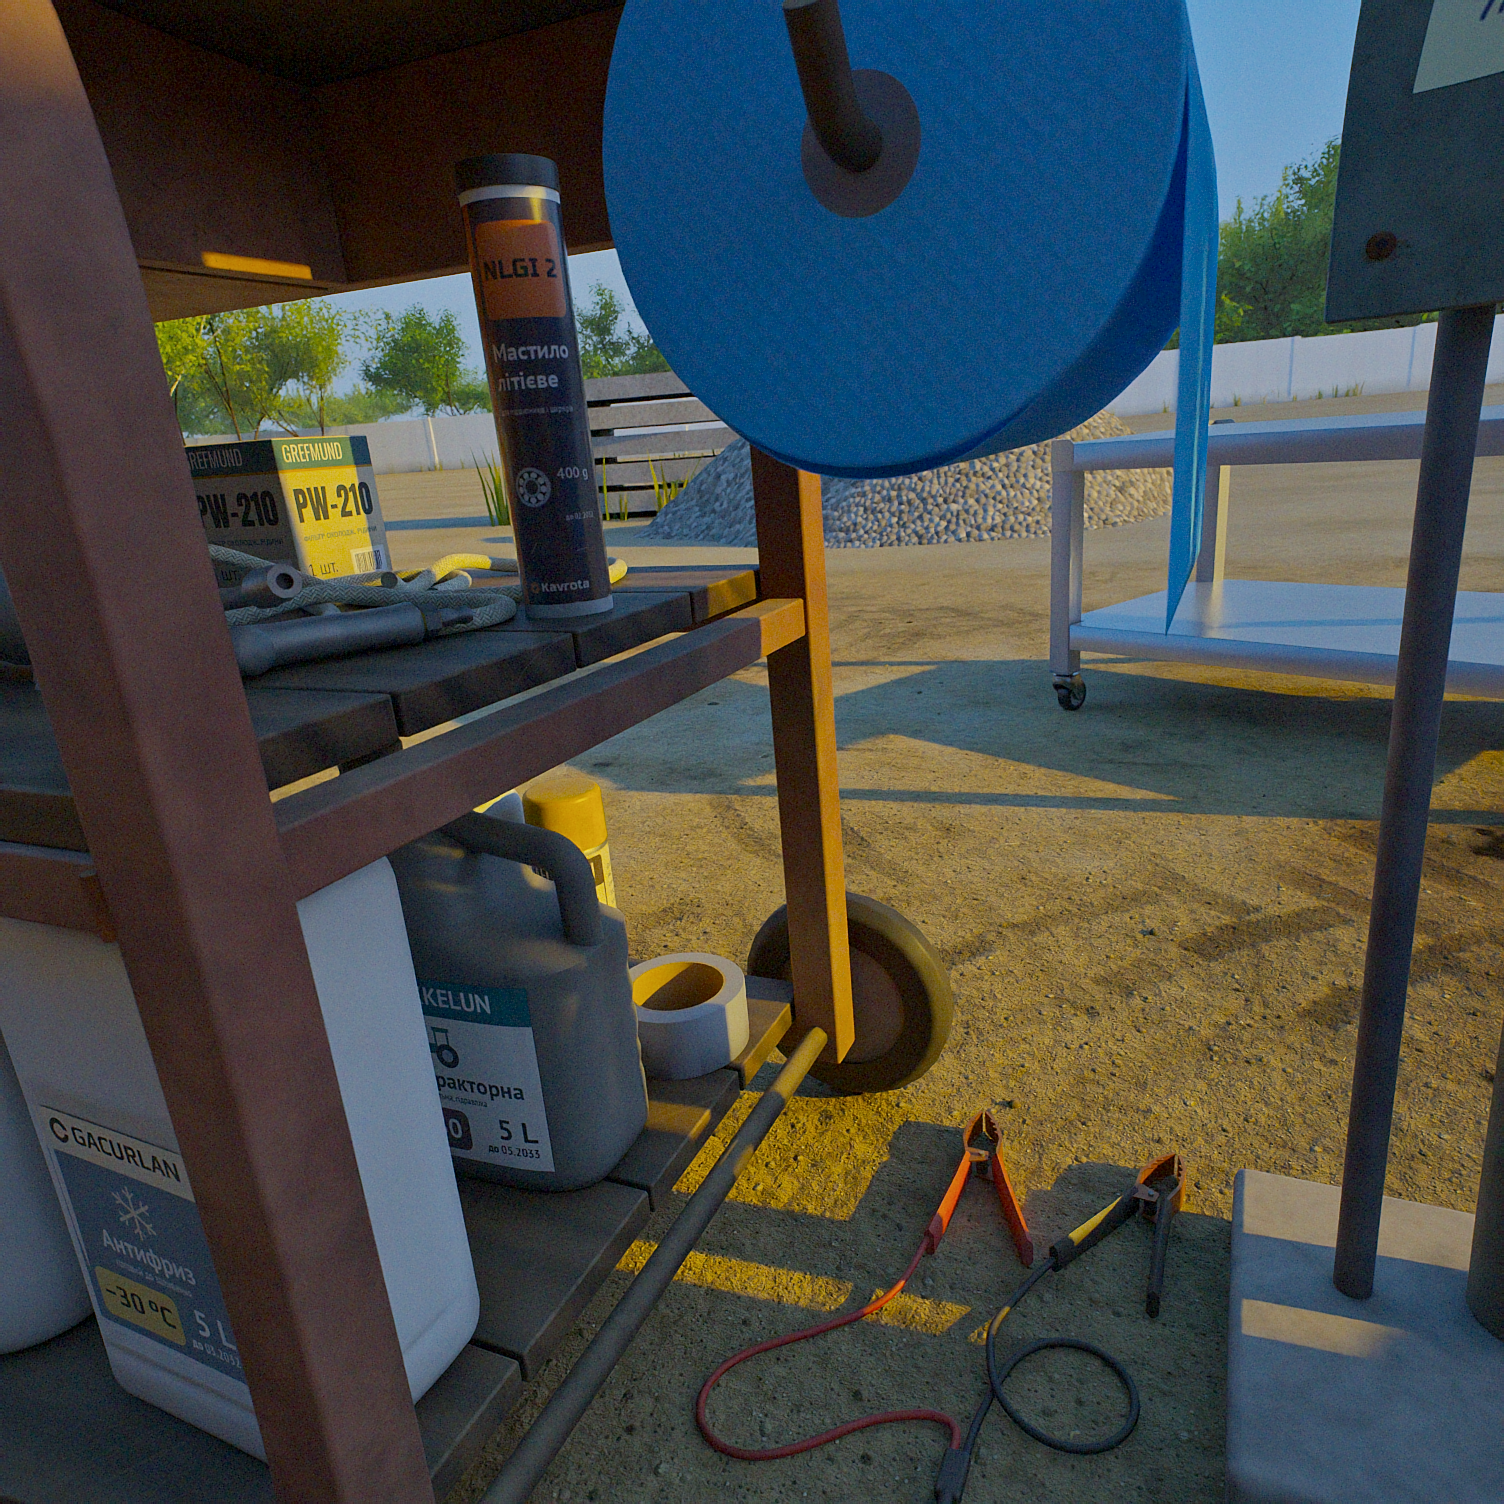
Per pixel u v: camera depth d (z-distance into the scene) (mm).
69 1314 607
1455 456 505
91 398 291
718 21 352
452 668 496
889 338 361
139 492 305
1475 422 502
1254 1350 631
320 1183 380
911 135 339
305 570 817
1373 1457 568
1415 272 475
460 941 649
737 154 363
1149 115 312
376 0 674
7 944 468
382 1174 506
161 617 313
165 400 310
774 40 347
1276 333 42238
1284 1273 683
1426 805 561
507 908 680
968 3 322
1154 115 312
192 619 322
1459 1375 610
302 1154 372
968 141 333
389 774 413
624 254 390
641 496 8699
